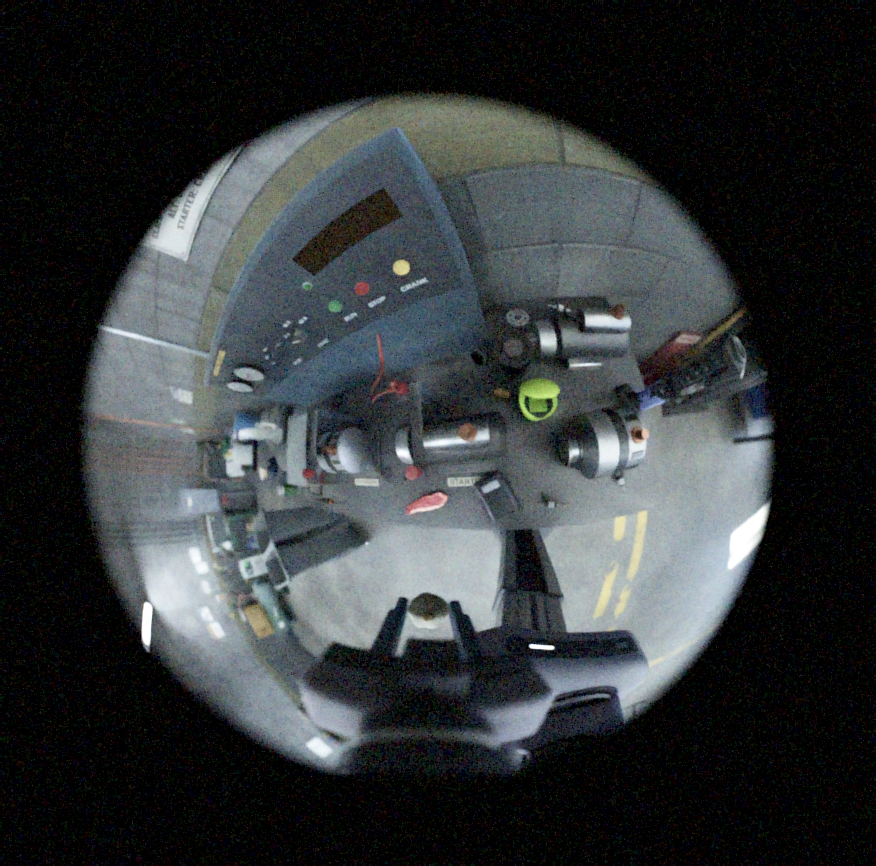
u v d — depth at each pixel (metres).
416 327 0.381
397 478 0.563
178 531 1.193
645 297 0.233
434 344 0.455
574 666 0.059
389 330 0.383
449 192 0.147
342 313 0.301
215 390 0.663
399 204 0.111
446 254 0.196
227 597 1.560
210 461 2.164
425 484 0.523
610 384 0.328
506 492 0.408
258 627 1.584
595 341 0.265
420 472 0.334
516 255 0.282
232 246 0.119
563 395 0.387
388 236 0.158
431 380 0.544
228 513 2.329
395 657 0.064
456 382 0.510
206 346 0.349
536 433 0.412
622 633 0.066
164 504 1.056
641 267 0.149
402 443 0.416
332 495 0.688
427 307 0.319
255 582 2.155
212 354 0.264
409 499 0.540
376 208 0.112
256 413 1.206
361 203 0.100
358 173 0.058
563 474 0.374
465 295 0.286
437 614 0.154
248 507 2.814
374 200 0.100
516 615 0.317
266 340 0.309
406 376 0.582
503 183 0.110
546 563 0.549
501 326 0.464
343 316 0.311
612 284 0.260
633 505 0.275
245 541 2.521
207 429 1.299
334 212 0.103
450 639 0.068
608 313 0.205
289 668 1.533
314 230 0.120
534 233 0.208
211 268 0.129
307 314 0.278
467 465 0.459
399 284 0.253
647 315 0.295
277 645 1.935
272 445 1.007
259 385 0.506
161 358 0.226
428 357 0.520
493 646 0.121
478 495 0.438
